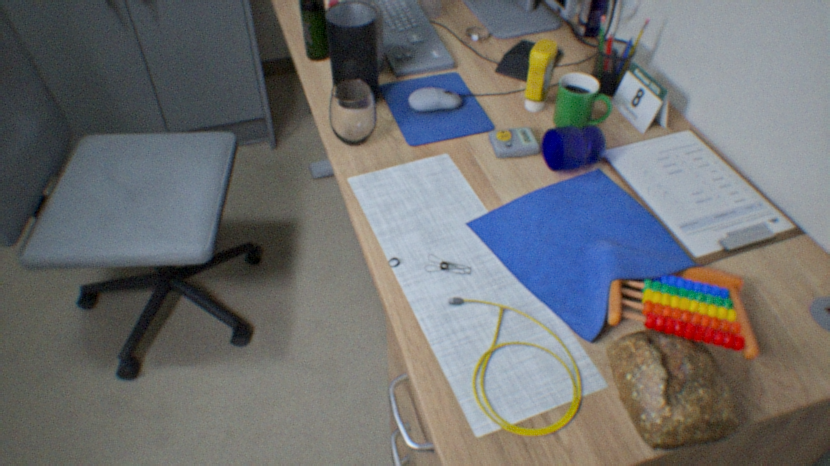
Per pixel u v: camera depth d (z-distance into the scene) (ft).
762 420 2.852
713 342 2.796
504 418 2.836
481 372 2.985
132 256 4.762
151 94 7.001
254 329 6.089
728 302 3.065
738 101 3.980
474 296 3.317
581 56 5.013
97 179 5.274
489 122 4.370
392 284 3.375
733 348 2.780
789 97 3.607
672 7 4.370
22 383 5.660
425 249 3.547
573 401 2.881
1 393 5.589
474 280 3.393
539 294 3.322
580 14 5.099
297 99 8.782
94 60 6.552
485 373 2.996
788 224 3.701
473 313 3.240
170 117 7.262
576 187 3.919
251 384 5.674
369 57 4.202
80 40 6.373
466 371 3.002
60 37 6.294
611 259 3.309
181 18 6.539
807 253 3.558
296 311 6.243
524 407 2.874
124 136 5.736
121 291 6.398
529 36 5.226
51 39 6.280
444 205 3.798
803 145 3.587
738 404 2.900
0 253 6.741
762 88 3.777
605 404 2.893
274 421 5.427
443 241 3.591
